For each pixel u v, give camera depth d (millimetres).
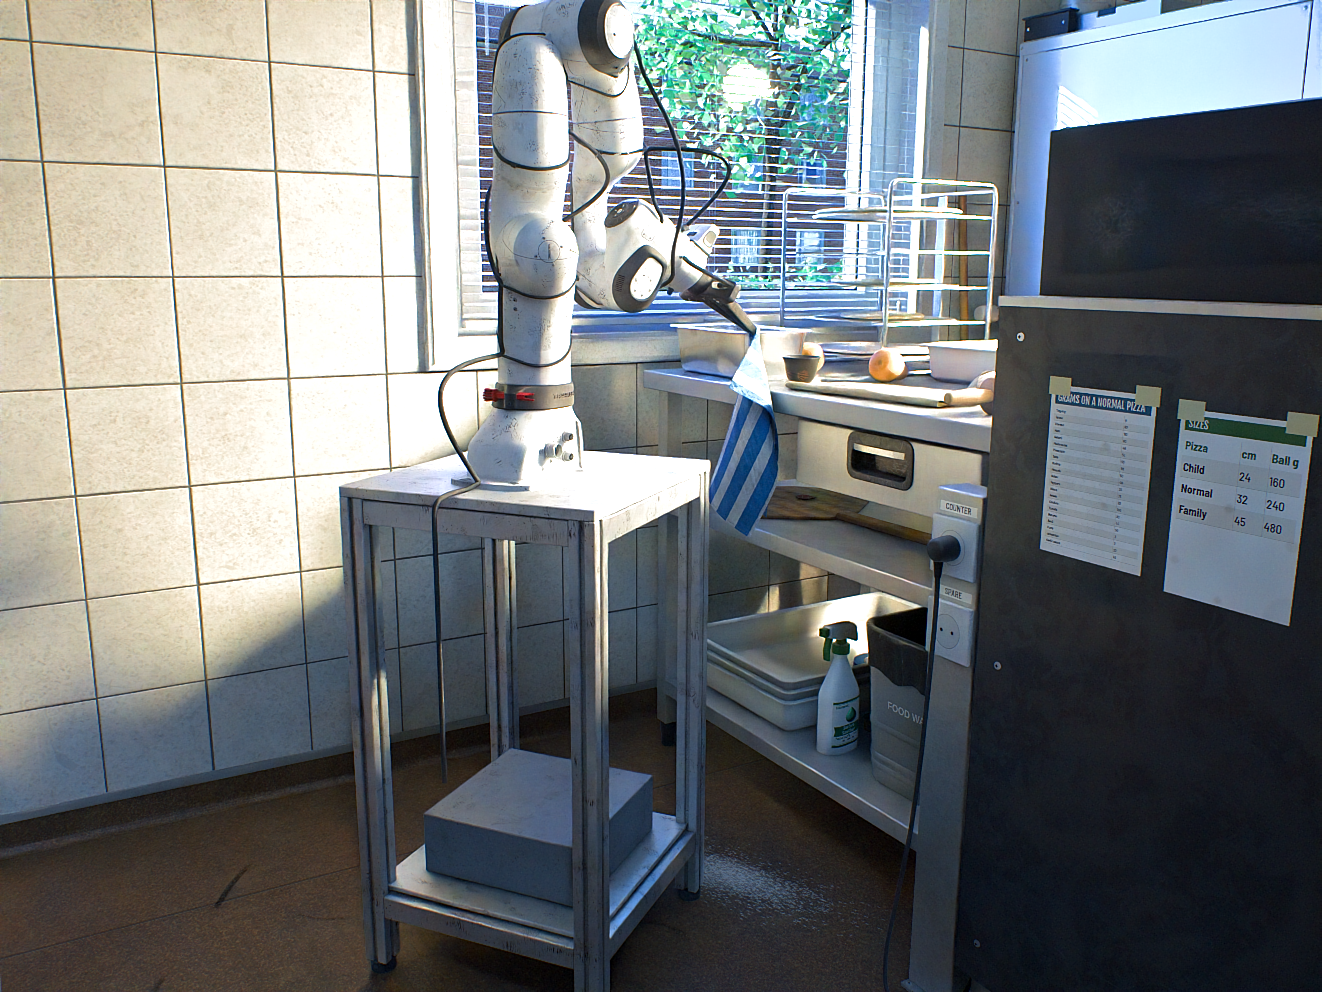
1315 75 2324
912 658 1926
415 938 1868
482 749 2594
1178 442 1238
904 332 3015
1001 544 1478
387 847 1746
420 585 2451
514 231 1563
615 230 1813
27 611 2060
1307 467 1116
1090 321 1323
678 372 2420
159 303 2082
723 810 2319
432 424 2399
